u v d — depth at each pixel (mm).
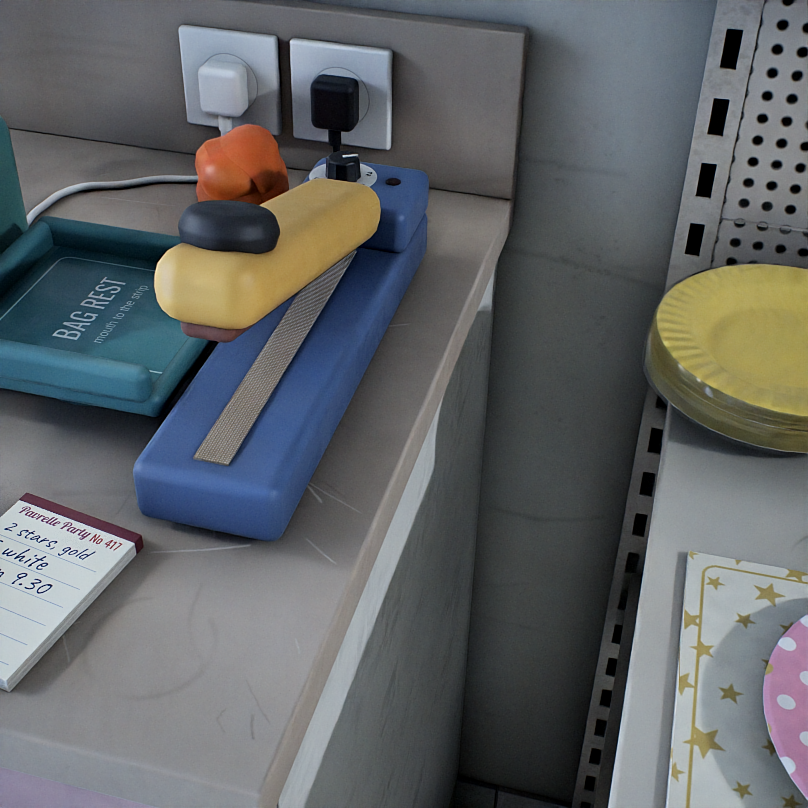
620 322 1039
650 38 887
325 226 676
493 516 1216
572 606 1262
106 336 722
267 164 876
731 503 719
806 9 779
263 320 741
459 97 931
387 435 726
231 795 527
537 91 934
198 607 610
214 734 548
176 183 985
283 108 977
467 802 1507
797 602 650
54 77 1018
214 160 873
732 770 563
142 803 552
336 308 754
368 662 767
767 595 654
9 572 615
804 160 839
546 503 1186
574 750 1403
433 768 1216
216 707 560
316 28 928
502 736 1424
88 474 691
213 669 578
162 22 960
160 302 584
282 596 618
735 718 587
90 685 569
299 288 645
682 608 648
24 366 683
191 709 559
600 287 1024
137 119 1021
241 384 685
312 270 653
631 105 921
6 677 561
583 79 919
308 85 949
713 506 717
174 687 569
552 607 1271
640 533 1164
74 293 760
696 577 664
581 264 1015
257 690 569
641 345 1047
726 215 880
